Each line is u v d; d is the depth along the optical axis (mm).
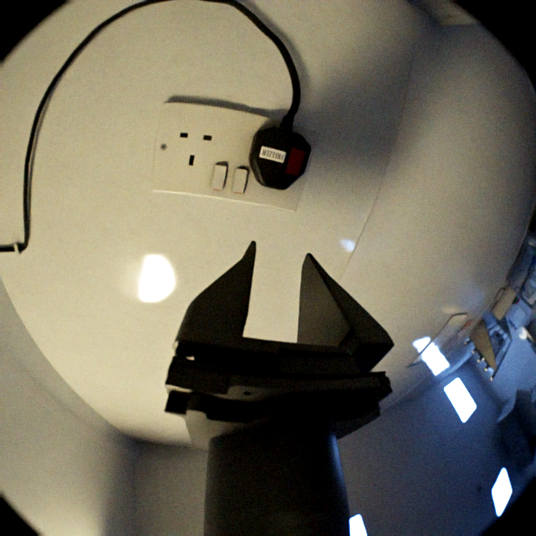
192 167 153
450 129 150
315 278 112
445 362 969
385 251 258
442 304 406
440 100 124
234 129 140
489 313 757
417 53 83
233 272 88
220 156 152
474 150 166
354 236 235
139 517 387
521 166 171
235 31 84
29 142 75
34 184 112
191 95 120
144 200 167
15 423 100
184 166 150
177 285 231
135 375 332
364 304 317
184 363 54
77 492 161
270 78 121
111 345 273
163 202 173
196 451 873
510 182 206
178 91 115
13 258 143
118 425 554
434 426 1124
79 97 83
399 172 188
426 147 170
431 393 1485
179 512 508
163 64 94
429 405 1349
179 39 80
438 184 204
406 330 424
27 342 211
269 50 102
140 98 109
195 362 54
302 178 175
